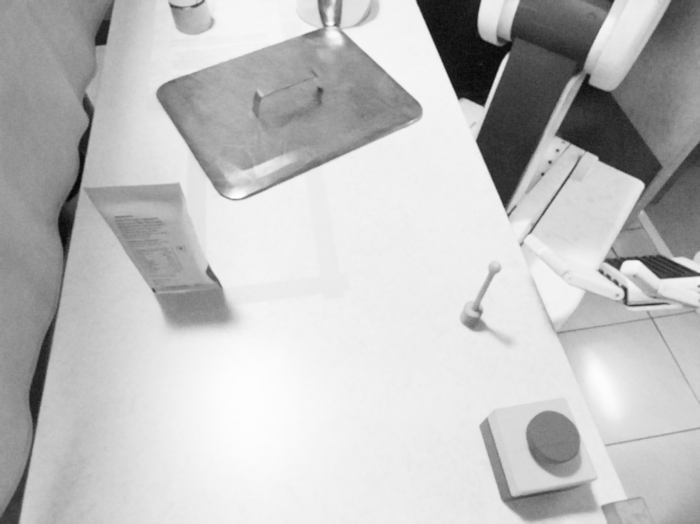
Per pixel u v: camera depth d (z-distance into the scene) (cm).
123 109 70.7
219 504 42.9
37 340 50.0
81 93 71.5
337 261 57.0
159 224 42.1
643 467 117.2
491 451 44.2
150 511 42.5
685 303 38.6
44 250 52.4
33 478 43.8
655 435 121.5
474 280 56.0
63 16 66.3
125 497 43.1
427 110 71.8
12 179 49.8
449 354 51.0
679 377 129.7
